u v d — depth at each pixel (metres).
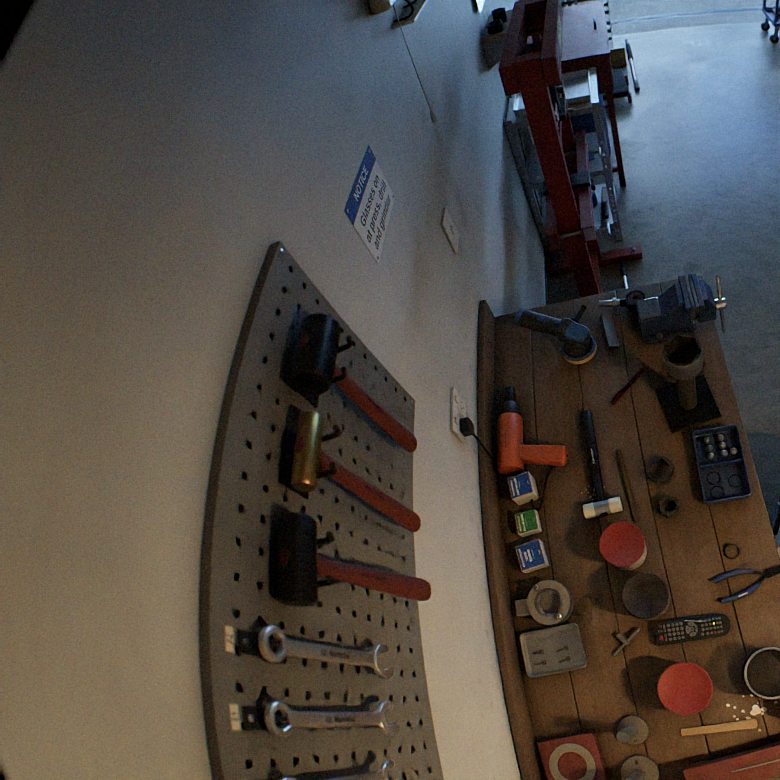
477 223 1.588
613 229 2.995
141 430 0.290
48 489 0.163
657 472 1.403
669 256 2.913
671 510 1.360
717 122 3.533
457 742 0.768
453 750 0.743
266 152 0.502
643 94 3.693
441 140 1.268
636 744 1.085
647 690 1.156
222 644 0.327
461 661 0.900
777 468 2.391
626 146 3.368
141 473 0.283
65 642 0.145
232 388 0.430
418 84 1.083
